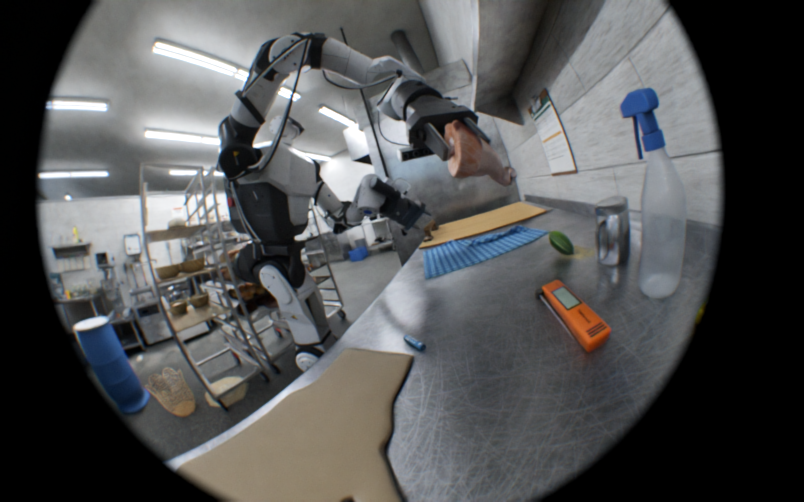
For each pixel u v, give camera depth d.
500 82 0.662
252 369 1.026
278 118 0.586
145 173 2.341
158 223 1.876
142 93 1.005
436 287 0.411
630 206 0.200
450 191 1.502
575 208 0.433
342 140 5.439
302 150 5.193
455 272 0.457
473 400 0.104
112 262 0.740
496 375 0.123
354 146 3.142
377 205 0.556
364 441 0.077
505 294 0.271
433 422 0.092
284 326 1.610
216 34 1.143
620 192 0.237
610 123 0.223
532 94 0.587
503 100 0.834
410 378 0.166
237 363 1.075
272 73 0.299
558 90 0.400
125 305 0.748
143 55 0.639
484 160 0.213
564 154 0.498
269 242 0.558
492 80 0.640
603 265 0.168
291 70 0.300
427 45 2.473
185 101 1.698
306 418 0.105
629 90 0.124
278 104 2.901
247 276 0.566
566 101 0.382
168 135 1.922
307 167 0.645
